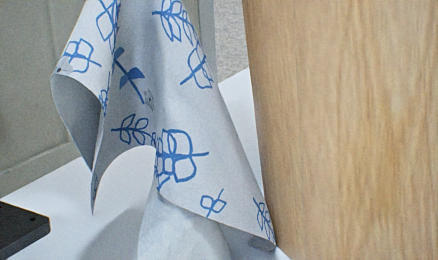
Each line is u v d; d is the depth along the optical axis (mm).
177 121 682
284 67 673
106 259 765
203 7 2663
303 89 666
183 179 686
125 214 830
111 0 659
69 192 874
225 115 710
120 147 765
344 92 646
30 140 2234
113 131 753
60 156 2299
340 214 690
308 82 660
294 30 651
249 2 692
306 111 672
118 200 854
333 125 662
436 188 661
